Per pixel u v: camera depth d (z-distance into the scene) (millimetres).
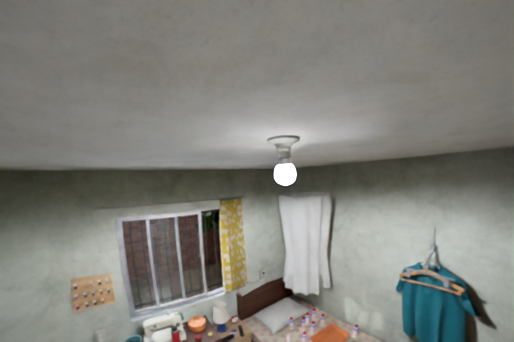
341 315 2023
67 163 856
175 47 143
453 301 1056
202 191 2056
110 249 1475
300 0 103
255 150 782
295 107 304
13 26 100
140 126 354
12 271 1076
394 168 1641
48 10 91
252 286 2346
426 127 434
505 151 979
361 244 1901
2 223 1065
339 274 2105
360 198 1934
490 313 1033
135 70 167
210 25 123
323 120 382
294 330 1901
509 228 969
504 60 151
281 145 538
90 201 1416
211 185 2124
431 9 99
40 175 1195
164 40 132
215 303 1961
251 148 724
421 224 1418
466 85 197
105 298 1374
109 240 1480
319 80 214
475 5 98
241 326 1936
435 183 1337
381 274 1686
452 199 1221
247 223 2371
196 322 1704
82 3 88
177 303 1821
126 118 300
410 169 1517
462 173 1165
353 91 242
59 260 1219
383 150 942
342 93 249
